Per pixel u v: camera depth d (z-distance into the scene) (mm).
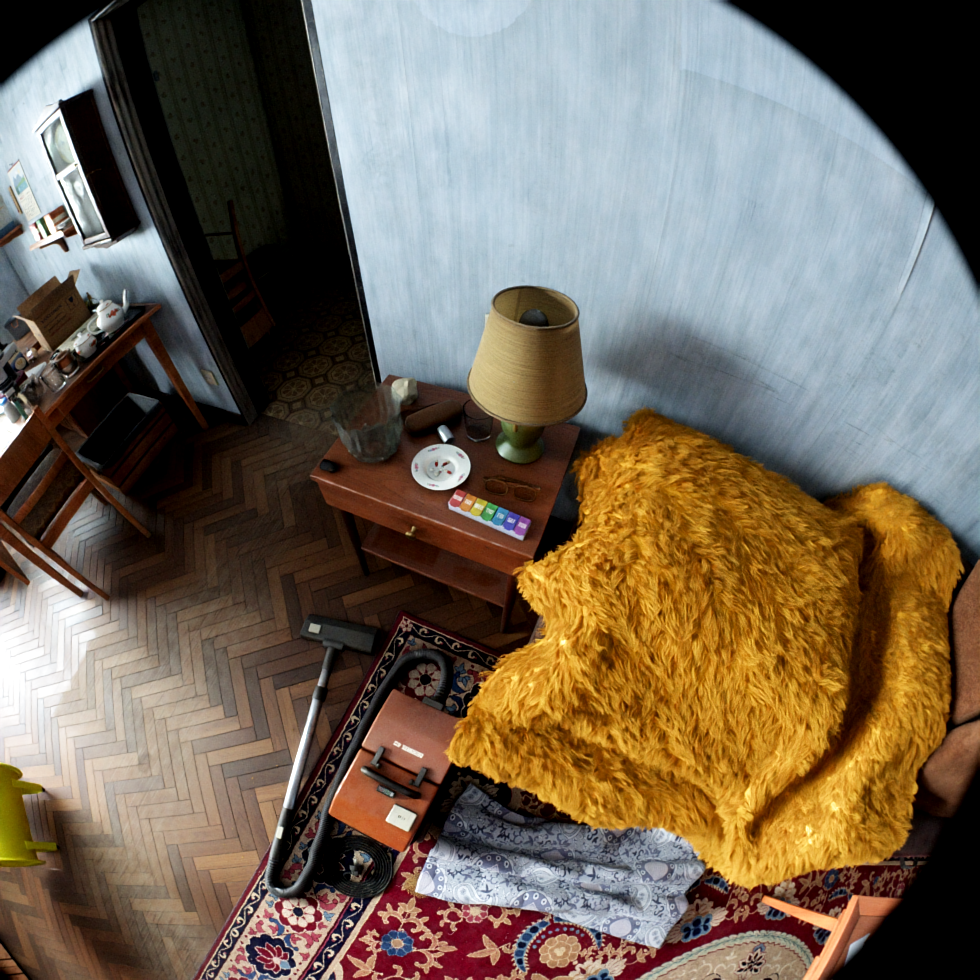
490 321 763
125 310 1433
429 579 1554
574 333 726
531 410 815
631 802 759
